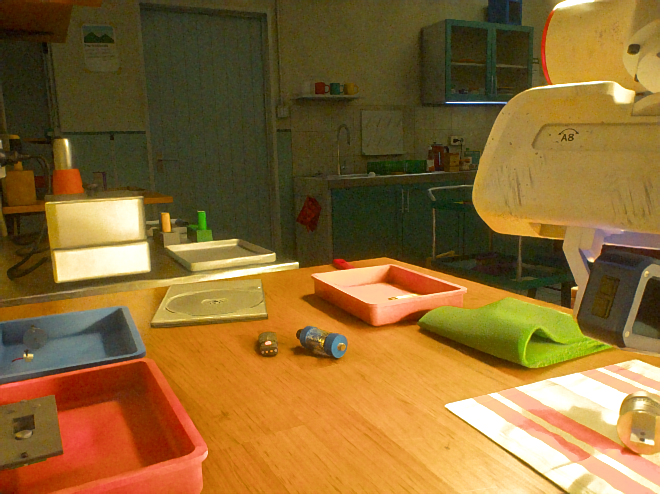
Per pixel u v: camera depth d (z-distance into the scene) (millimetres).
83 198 881
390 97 4649
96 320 615
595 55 421
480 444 365
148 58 3863
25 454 310
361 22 4431
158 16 3853
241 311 666
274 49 4145
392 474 334
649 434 335
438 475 332
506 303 635
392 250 4169
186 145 4064
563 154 292
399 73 4655
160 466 300
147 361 455
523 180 300
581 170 284
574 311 274
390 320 617
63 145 1279
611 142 283
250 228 4377
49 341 592
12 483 333
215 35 4044
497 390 444
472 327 534
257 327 626
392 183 4071
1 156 1060
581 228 283
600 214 273
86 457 359
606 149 283
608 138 284
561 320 568
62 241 845
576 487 313
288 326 626
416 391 447
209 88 4079
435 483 324
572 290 876
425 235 4286
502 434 375
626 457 341
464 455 352
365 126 4562
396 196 4114
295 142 4320
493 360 507
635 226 264
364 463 347
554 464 337
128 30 3683
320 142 4416
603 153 281
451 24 4423
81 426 401
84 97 3623
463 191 4380
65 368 448
